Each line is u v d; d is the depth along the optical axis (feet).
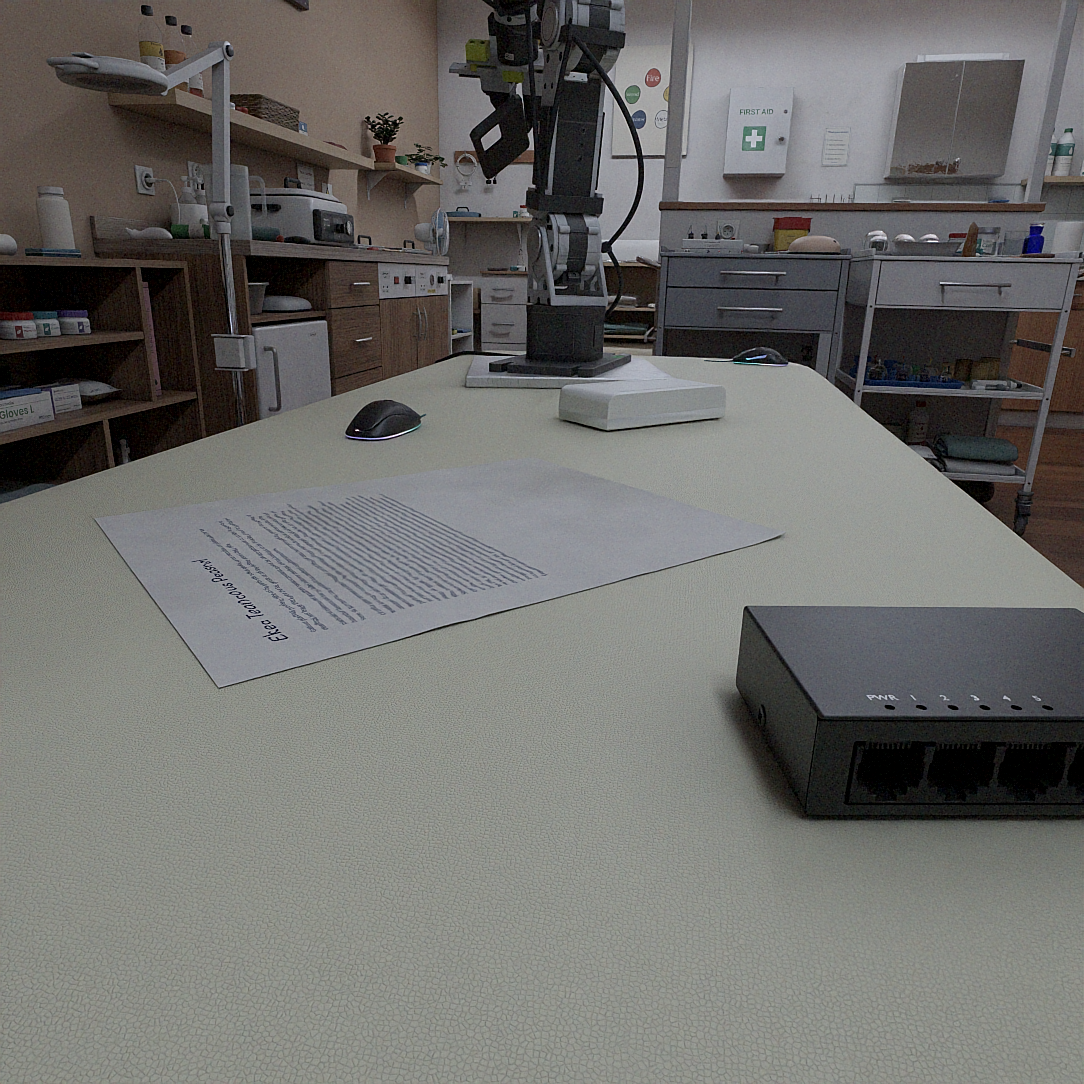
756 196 16.292
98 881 0.558
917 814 0.633
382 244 14.541
